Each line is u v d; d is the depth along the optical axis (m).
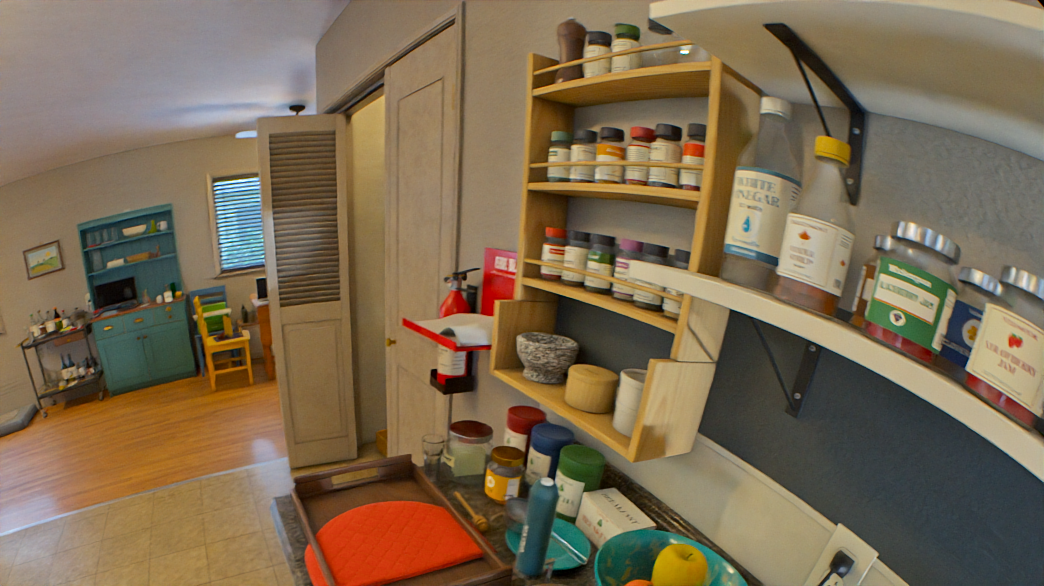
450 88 0.885
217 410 3.694
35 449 3.349
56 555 2.219
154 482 2.790
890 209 0.262
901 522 0.383
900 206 0.249
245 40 1.366
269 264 2.062
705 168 0.391
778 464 0.544
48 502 2.652
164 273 3.990
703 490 0.689
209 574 2.117
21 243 3.091
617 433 0.697
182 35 1.164
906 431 0.351
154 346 4.084
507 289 1.009
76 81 1.278
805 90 0.246
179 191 3.526
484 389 1.252
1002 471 0.243
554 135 0.606
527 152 0.651
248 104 2.471
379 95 1.441
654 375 0.559
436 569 0.745
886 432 0.377
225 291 4.356
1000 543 0.258
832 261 0.254
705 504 0.693
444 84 0.897
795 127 0.310
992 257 0.175
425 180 1.171
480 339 0.903
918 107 0.146
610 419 0.741
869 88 0.171
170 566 2.158
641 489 0.812
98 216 3.322
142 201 3.430
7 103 1.173
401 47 0.955
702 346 0.558
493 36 0.665
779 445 0.534
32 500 2.683
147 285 3.988
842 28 0.113
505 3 0.578
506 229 0.937
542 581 0.744
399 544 0.782
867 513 0.428
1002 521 0.253
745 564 0.641
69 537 2.346
